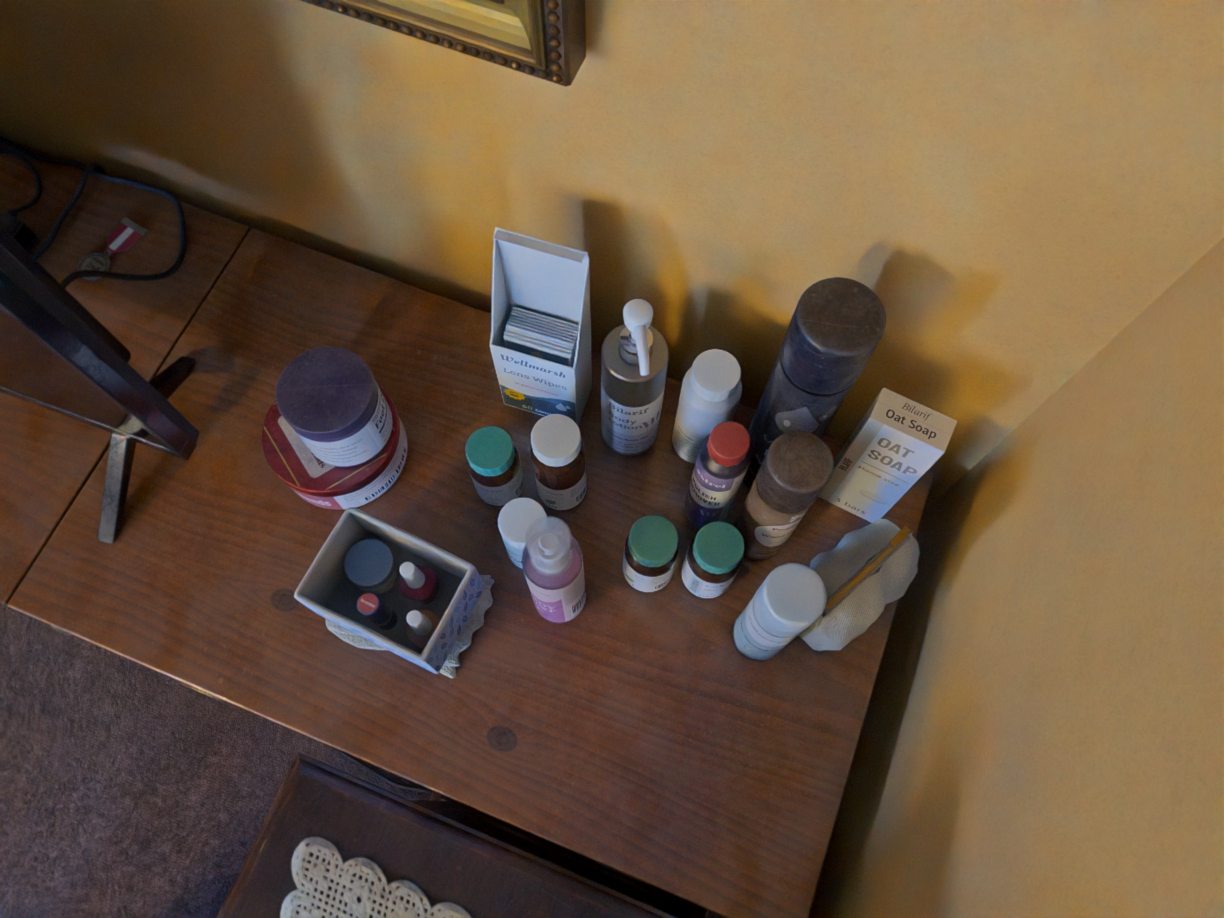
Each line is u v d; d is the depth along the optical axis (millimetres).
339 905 739
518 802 777
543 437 754
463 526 865
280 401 755
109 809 1485
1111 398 611
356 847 758
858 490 825
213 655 817
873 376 816
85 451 886
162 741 1525
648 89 605
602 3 555
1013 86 498
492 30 564
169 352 930
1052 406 725
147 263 964
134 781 1501
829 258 691
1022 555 668
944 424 704
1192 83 457
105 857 1459
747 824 774
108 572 843
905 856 677
